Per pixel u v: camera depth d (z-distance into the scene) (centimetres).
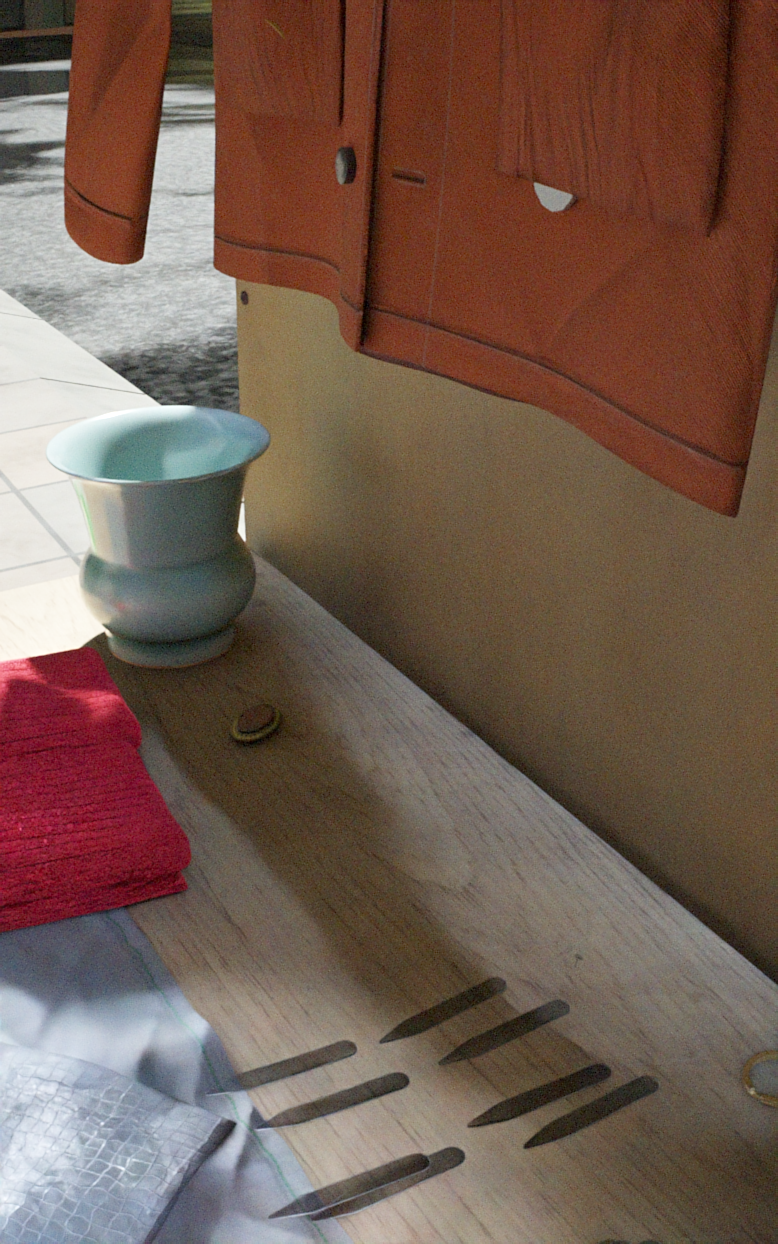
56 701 72.7
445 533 76.8
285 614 89.2
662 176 36.4
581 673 68.4
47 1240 45.1
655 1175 49.1
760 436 53.8
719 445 37.6
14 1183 47.4
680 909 63.0
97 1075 52.4
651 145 36.2
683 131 35.2
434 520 77.5
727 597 57.7
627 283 39.5
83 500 78.8
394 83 45.8
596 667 67.2
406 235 47.6
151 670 82.7
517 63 40.5
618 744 67.0
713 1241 46.2
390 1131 51.2
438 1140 50.8
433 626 80.4
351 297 49.8
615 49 35.8
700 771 61.8
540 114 40.3
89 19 68.8
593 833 68.4
